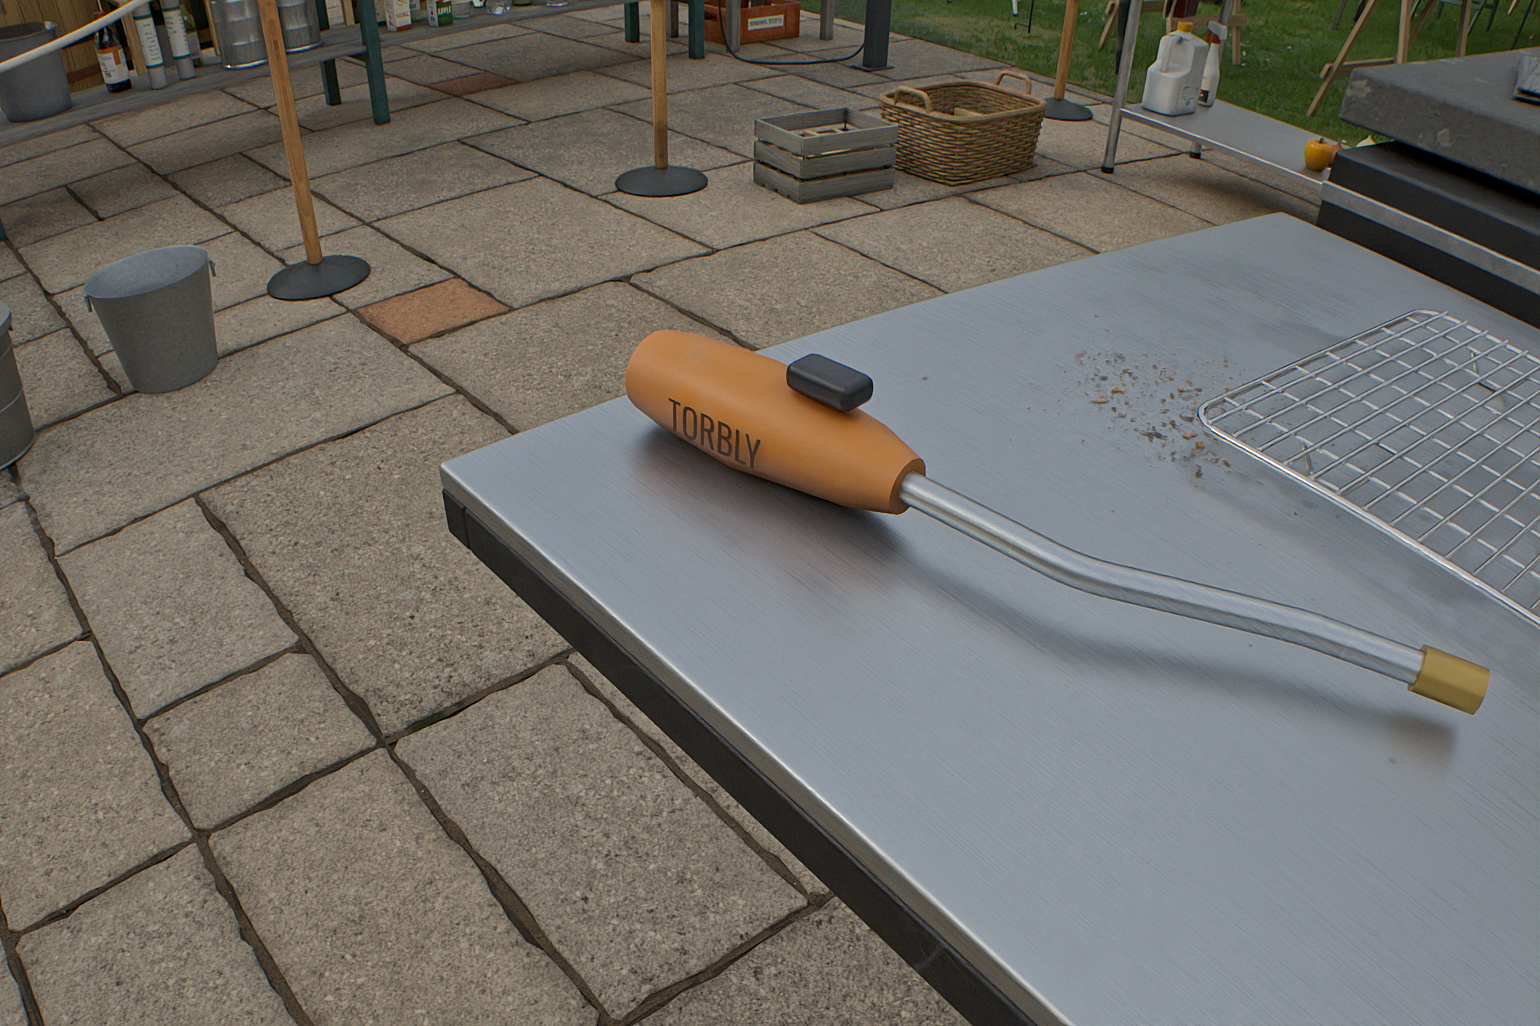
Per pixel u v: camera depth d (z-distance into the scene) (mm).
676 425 432
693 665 369
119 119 4169
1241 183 3505
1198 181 3476
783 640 377
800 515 424
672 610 386
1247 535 425
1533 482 471
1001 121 3178
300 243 2996
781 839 364
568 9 3899
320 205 3207
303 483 2128
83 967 1406
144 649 1813
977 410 479
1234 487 448
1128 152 3646
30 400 2436
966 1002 320
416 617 1854
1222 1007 288
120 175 3602
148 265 2381
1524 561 427
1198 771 342
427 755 1651
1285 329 558
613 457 449
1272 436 479
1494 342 541
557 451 453
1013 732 351
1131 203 3260
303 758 1648
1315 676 373
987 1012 314
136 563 1973
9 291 2919
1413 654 351
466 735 1677
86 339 2645
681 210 3072
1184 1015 287
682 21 4943
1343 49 3958
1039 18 5268
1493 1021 285
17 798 1598
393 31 3709
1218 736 352
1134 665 373
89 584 1937
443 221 3055
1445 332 535
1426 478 465
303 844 1543
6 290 2927
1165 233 3097
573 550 408
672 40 4639
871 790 335
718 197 3149
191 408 2354
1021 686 365
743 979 1414
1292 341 548
